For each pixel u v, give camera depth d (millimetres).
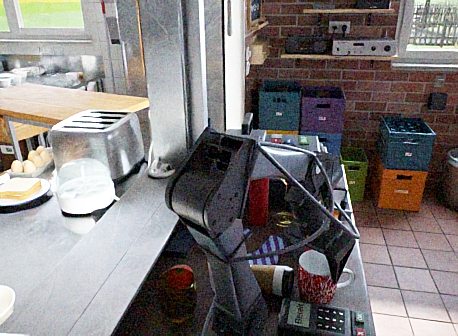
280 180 1128
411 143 2670
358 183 2950
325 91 3059
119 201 1086
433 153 3093
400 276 2210
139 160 1495
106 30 3150
